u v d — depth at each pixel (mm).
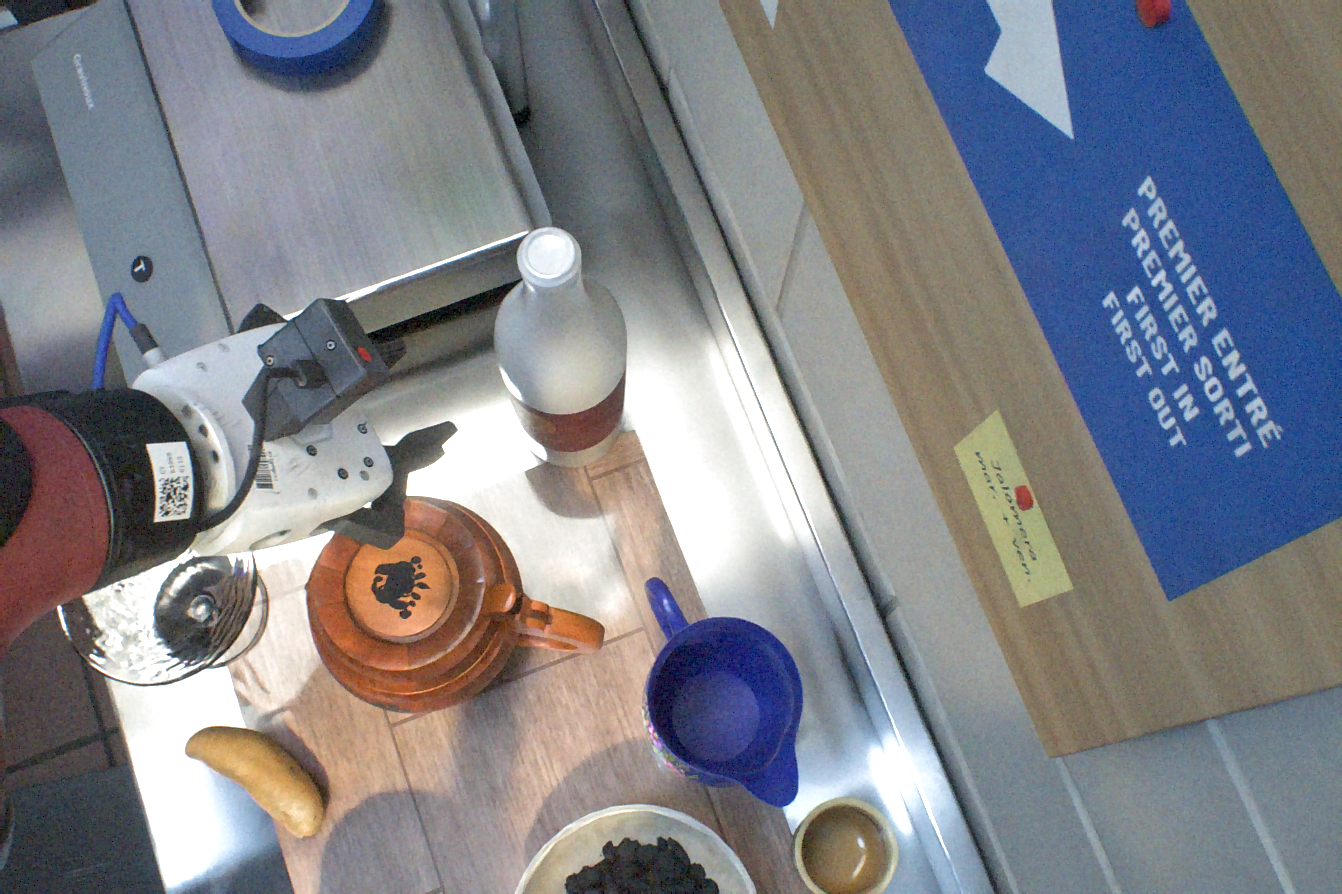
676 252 1099
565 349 863
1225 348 400
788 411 1006
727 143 947
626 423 1065
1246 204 366
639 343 1081
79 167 1057
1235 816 540
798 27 670
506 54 1032
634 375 1074
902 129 586
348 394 671
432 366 1073
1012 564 640
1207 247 391
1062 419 530
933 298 621
